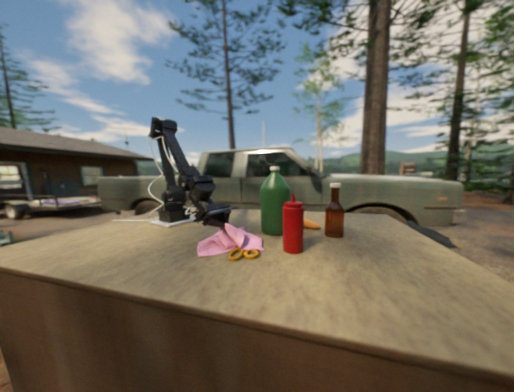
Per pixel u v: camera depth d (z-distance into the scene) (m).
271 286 0.327
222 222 0.511
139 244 0.541
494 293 0.299
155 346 0.345
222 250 0.479
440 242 2.516
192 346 0.318
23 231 3.352
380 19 4.694
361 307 0.272
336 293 0.305
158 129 0.714
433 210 1.983
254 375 0.291
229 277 0.358
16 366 0.521
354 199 2.168
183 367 0.333
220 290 0.317
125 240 0.577
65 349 0.434
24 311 0.459
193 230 0.673
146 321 0.341
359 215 0.875
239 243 0.472
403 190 2.021
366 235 0.589
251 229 0.674
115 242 0.561
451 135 7.815
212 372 0.315
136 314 0.345
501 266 1.853
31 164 6.136
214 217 0.507
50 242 0.569
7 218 4.488
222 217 0.521
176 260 0.434
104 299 0.364
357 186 2.143
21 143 5.502
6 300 0.476
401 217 2.086
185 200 0.771
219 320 0.268
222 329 0.294
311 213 0.937
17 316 0.473
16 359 0.514
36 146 5.603
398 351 0.205
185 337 0.320
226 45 11.623
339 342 0.222
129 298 0.313
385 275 0.356
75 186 7.223
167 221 0.752
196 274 0.370
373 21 7.045
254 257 0.433
